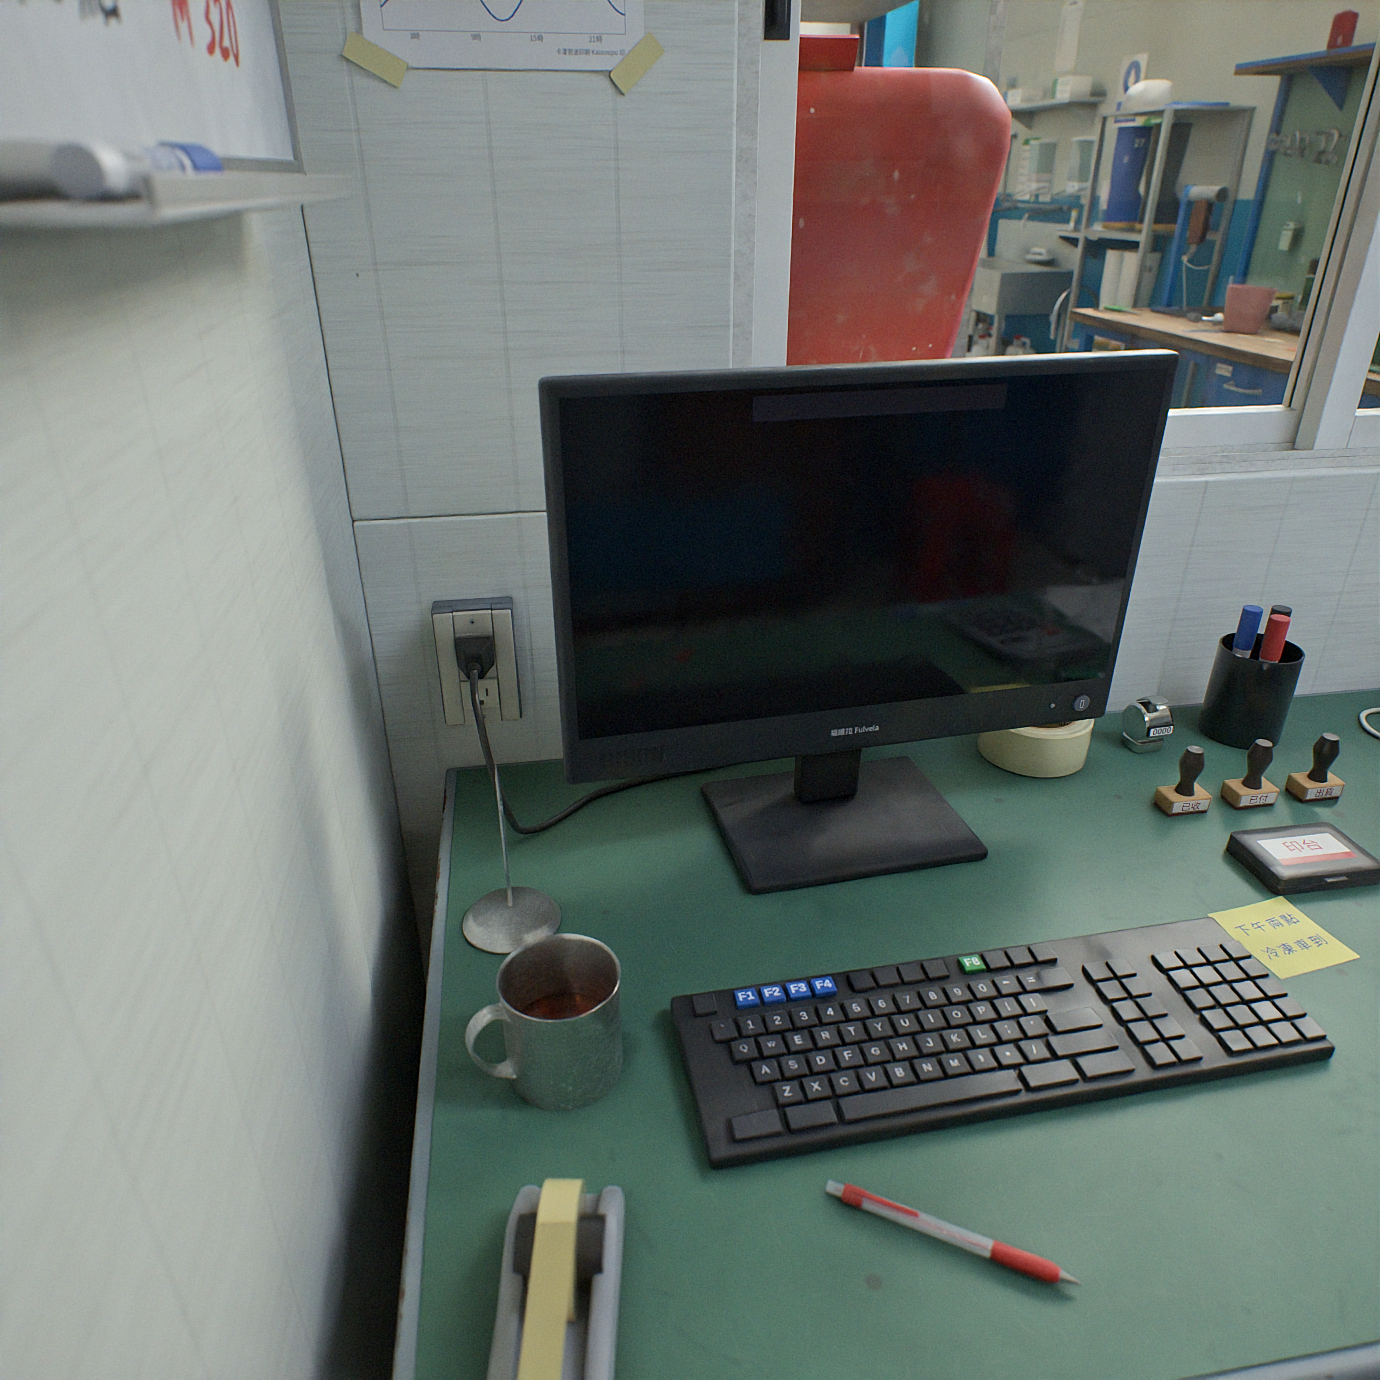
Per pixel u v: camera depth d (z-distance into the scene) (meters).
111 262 0.402
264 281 0.655
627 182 0.824
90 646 0.356
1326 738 0.947
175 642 0.440
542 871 0.874
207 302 0.527
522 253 0.834
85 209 0.264
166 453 0.448
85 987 0.332
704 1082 0.651
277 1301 0.512
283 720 0.615
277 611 0.621
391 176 0.794
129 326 0.416
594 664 0.781
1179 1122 0.640
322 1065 0.645
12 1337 0.274
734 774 1.016
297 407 0.724
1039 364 0.758
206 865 0.458
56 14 0.337
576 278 0.850
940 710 0.880
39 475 0.328
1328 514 1.078
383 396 0.866
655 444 0.715
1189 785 0.940
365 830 0.861
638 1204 0.590
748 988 0.721
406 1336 0.525
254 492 0.590
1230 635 1.076
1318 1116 0.644
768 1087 0.648
